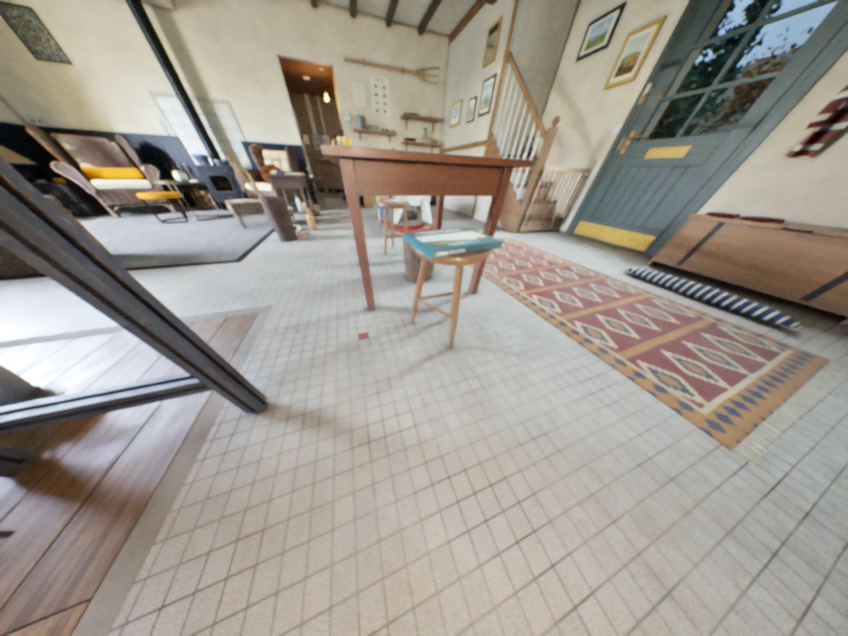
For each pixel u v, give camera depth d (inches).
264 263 60.54
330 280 52.61
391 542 15.65
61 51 91.53
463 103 125.94
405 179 28.42
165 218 105.32
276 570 14.38
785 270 47.79
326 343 33.41
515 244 86.19
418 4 103.95
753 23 52.99
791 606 13.85
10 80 92.13
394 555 15.12
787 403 26.82
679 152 67.93
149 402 17.40
